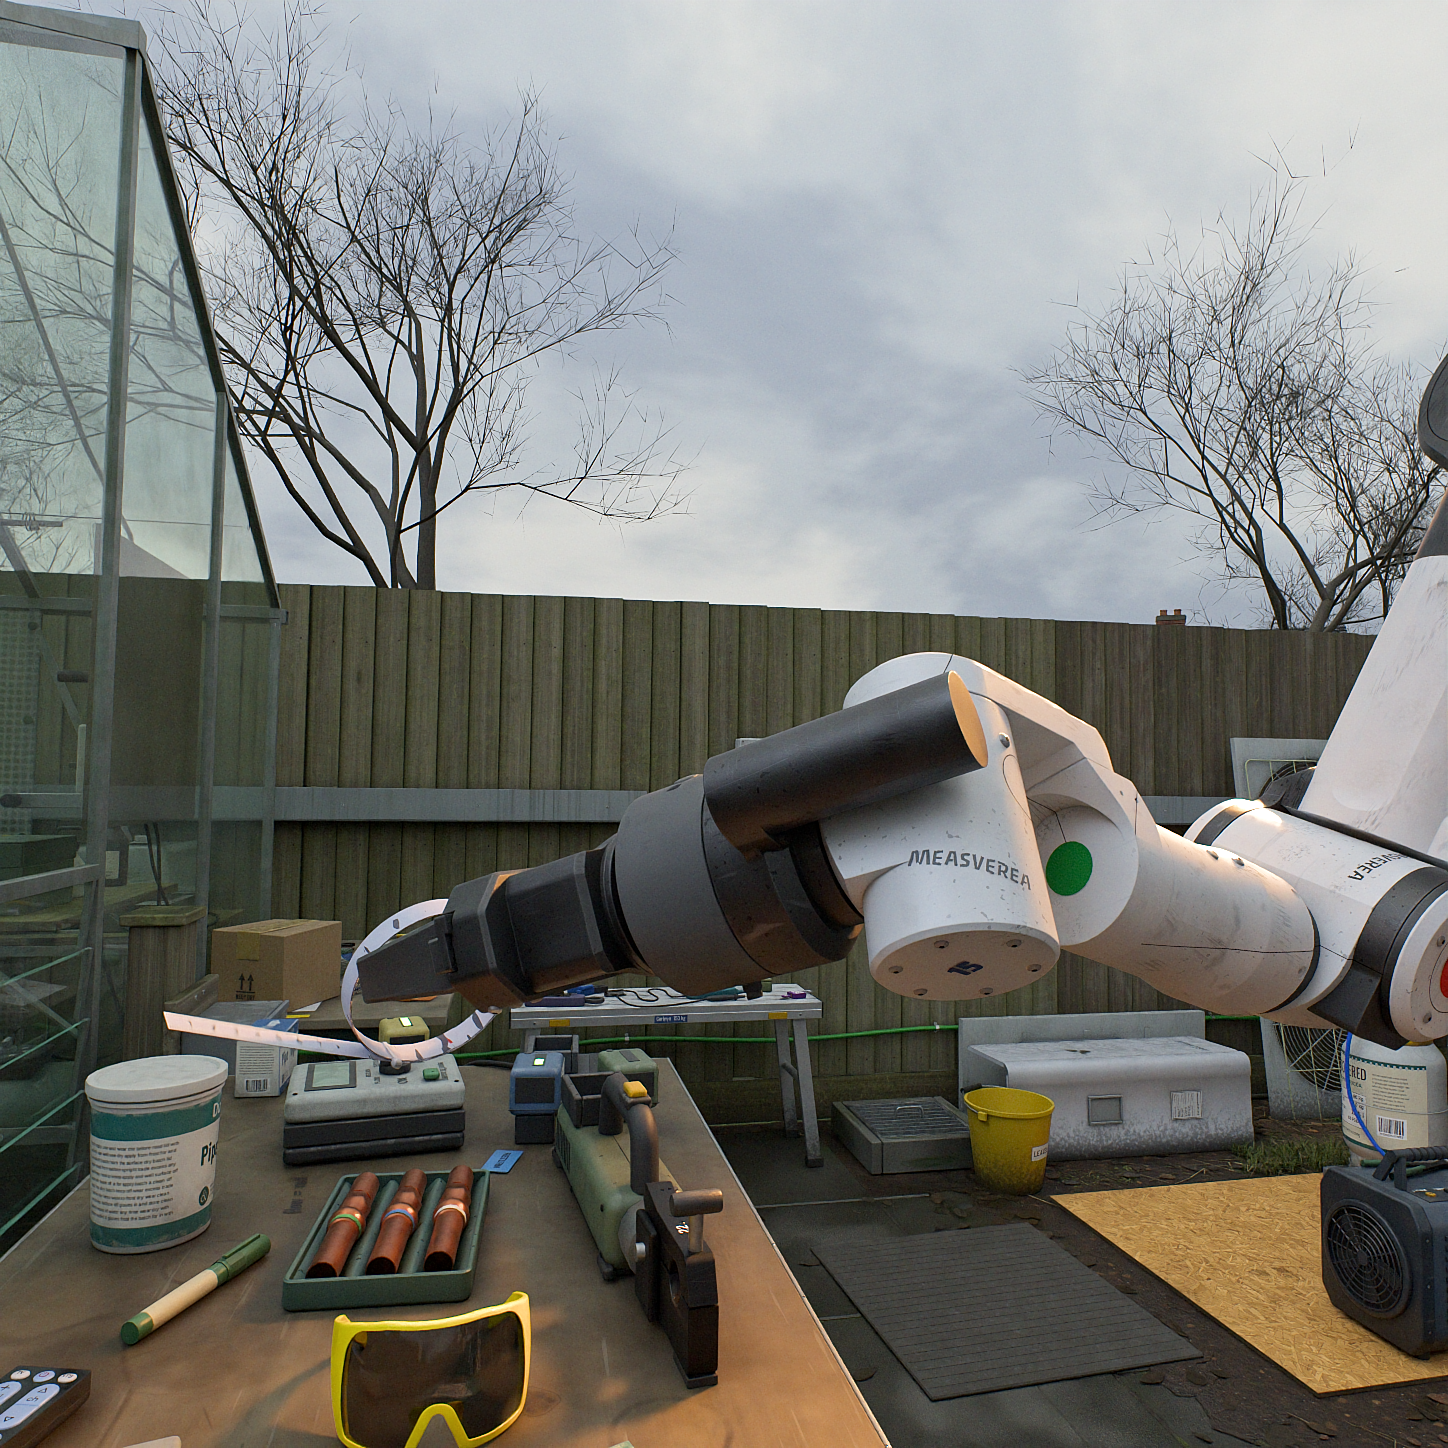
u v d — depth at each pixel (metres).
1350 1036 2.960
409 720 3.415
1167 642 3.984
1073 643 3.904
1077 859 0.430
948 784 0.363
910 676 0.394
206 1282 0.740
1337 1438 1.877
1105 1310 2.305
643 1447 0.582
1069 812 0.442
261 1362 0.662
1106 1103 3.292
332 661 3.370
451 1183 0.883
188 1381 0.640
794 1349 0.685
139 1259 0.800
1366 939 0.460
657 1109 1.181
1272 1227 2.747
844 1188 3.003
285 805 3.252
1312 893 0.486
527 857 3.469
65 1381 0.604
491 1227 0.865
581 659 3.533
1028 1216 2.816
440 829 3.416
